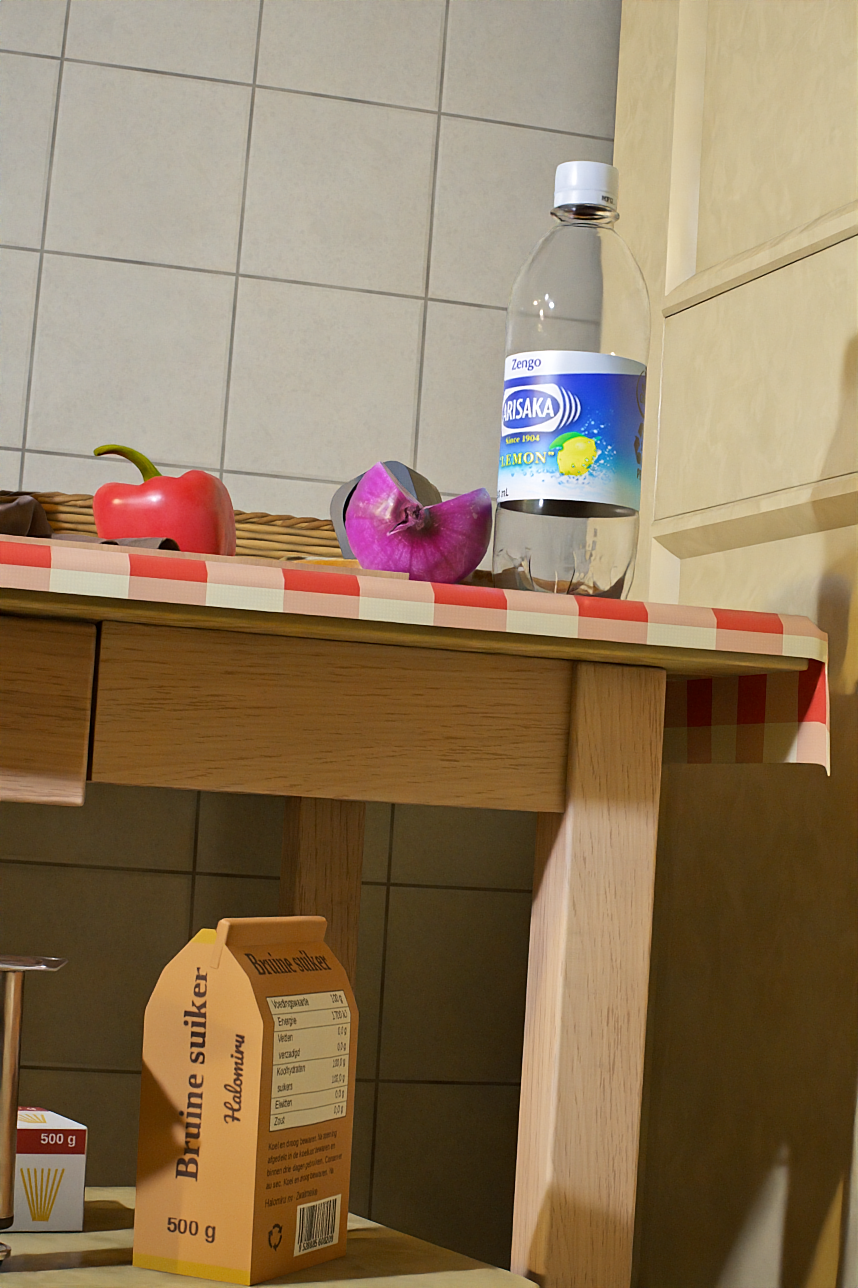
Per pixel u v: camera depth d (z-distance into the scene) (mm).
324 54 1860
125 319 1789
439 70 1892
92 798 1750
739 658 1159
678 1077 1519
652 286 1676
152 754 1115
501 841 1857
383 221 1866
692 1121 1492
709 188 1620
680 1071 1517
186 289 1807
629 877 1186
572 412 1166
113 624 1113
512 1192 1836
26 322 1762
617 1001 1178
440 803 1161
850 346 1380
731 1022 1454
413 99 1883
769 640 1159
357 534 1164
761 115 1539
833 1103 1318
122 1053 1741
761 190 1530
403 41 1884
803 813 1391
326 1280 971
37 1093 1717
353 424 1844
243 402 1815
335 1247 1020
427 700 1163
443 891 1838
